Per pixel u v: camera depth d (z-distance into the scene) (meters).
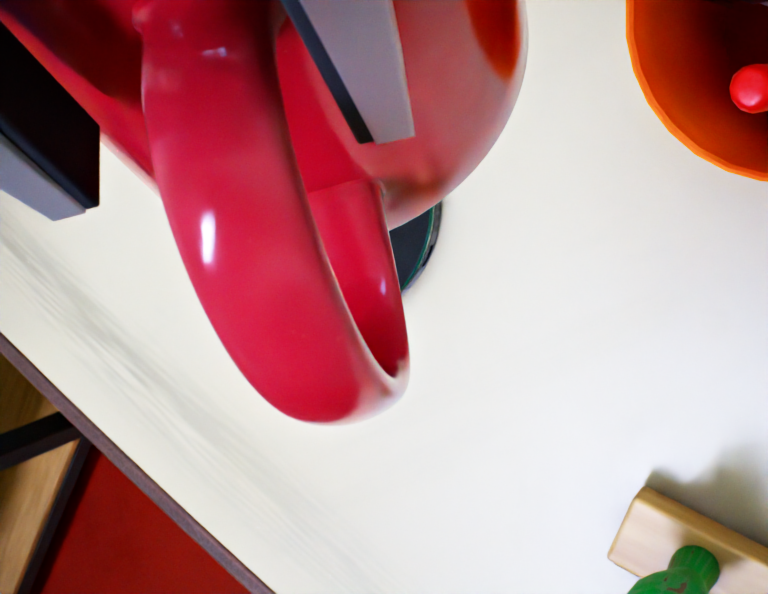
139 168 0.164
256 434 0.458
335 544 0.449
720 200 0.345
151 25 0.108
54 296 0.503
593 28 0.354
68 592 1.801
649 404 0.370
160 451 0.488
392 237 0.398
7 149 0.106
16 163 0.109
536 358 0.388
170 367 0.475
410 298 0.409
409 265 0.397
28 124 0.107
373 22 0.095
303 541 0.457
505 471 0.403
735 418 0.356
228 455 0.468
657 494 0.368
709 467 0.363
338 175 0.159
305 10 0.092
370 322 0.163
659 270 0.359
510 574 0.410
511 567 0.410
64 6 0.109
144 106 0.105
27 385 1.563
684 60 0.282
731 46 0.330
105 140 0.157
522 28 0.178
